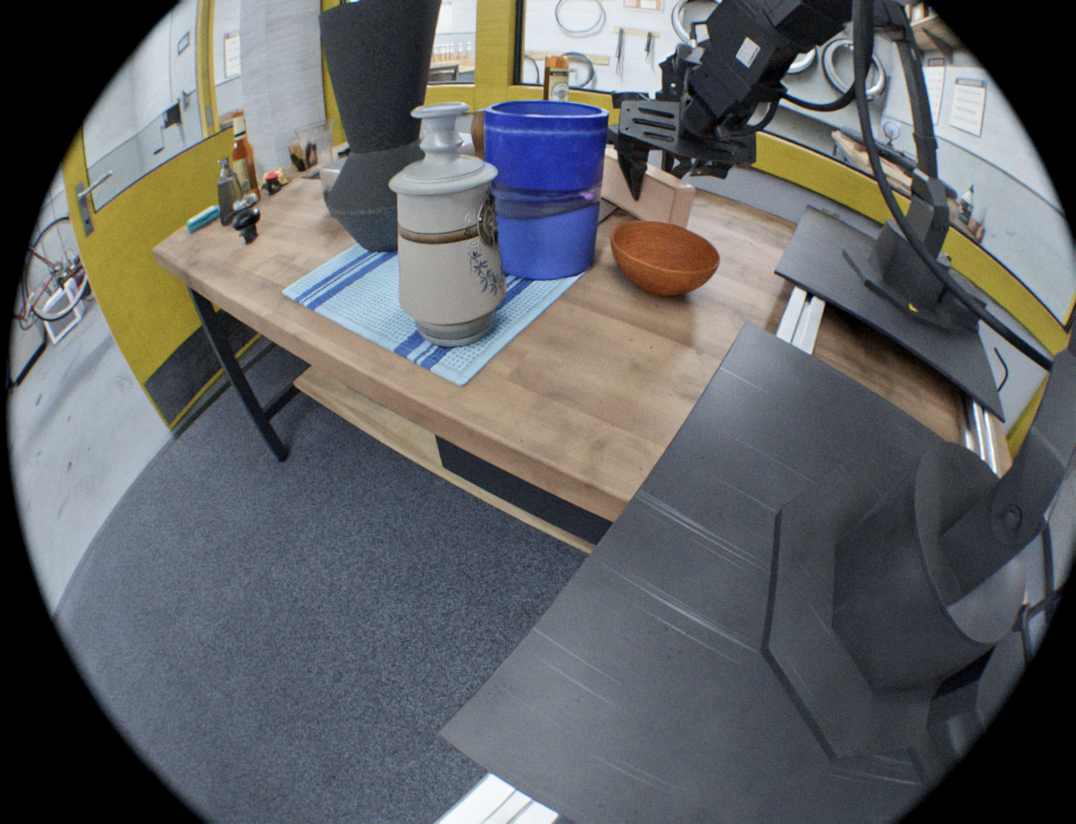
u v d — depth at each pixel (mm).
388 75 337
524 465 327
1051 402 67
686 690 165
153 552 897
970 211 1004
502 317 415
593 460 312
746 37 198
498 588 1012
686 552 216
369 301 430
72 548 757
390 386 355
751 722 149
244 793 478
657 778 134
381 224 449
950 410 371
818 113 2999
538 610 978
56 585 600
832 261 486
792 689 154
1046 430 67
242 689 707
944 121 1228
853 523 215
